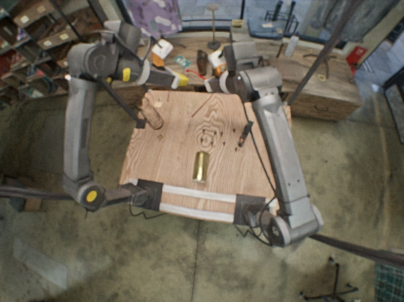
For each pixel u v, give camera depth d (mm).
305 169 1422
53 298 1184
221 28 1402
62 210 1499
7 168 1769
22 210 1195
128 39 249
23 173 1701
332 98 1129
